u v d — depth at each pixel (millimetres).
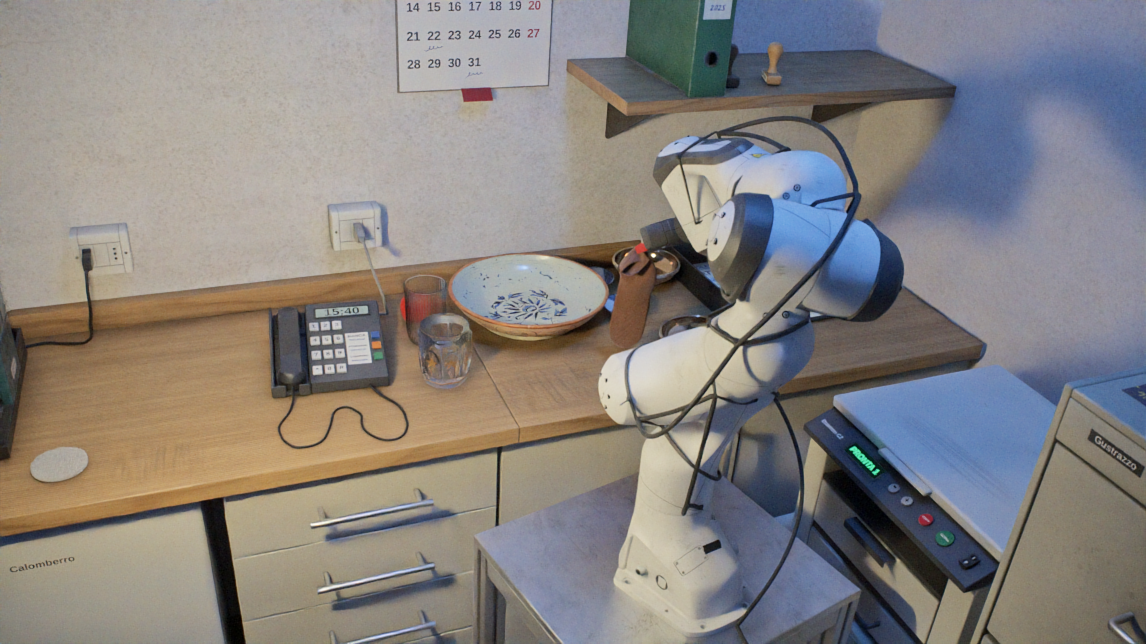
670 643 1360
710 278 2172
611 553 1512
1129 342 1700
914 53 2106
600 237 2187
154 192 1769
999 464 1578
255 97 1757
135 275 1828
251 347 1804
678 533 1393
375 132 1874
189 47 1674
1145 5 1584
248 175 1820
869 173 2302
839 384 1933
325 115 1821
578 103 2009
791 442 1961
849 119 2295
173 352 1770
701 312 2045
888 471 1597
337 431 1596
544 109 1986
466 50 1858
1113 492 1014
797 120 1246
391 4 1770
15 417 1547
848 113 2286
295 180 1859
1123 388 1053
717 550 1404
